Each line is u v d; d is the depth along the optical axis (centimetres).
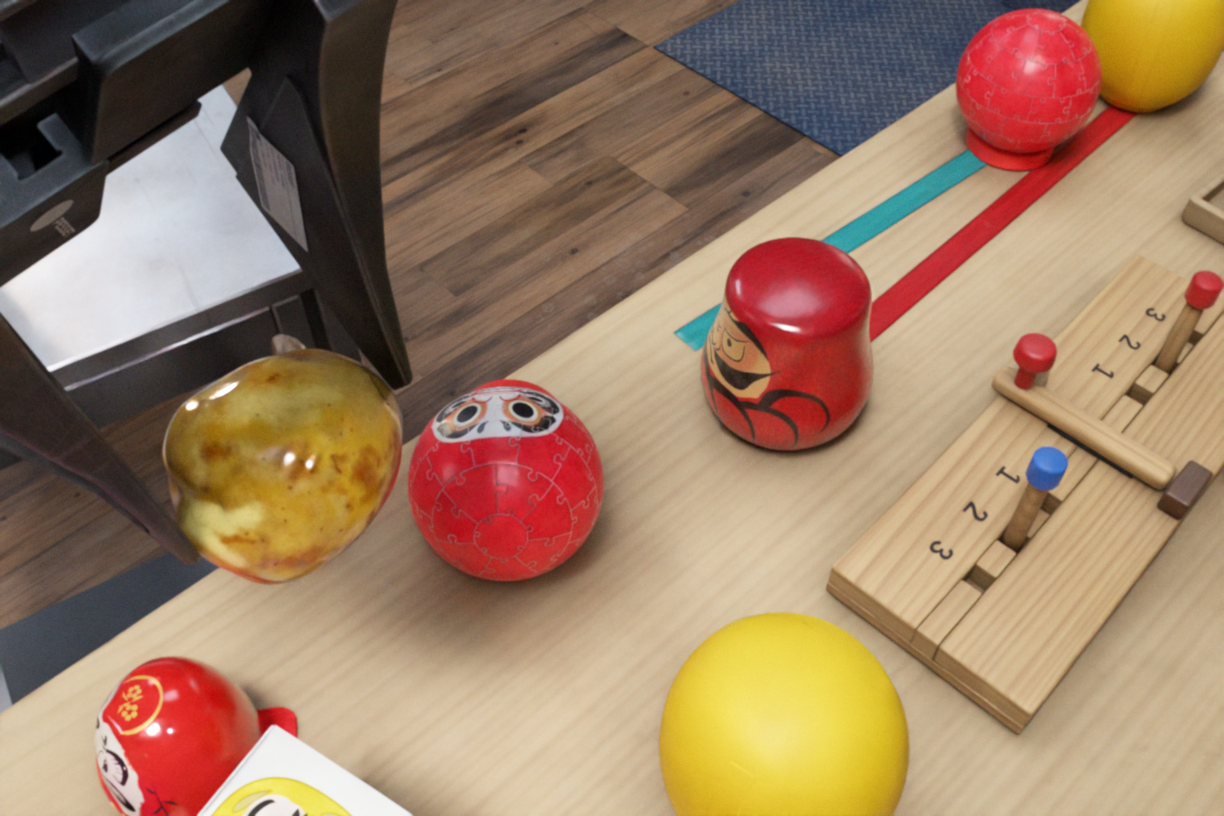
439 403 154.4
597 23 215.8
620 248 174.3
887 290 56.3
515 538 40.9
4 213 22.2
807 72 202.9
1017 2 218.4
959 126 65.1
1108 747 40.8
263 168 27.3
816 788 32.2
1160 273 54.0
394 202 181.9
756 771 32.4
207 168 63.9
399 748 41.2
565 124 194.9
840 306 44.6
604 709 42.1
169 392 59.3
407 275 170.8
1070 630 41.6
